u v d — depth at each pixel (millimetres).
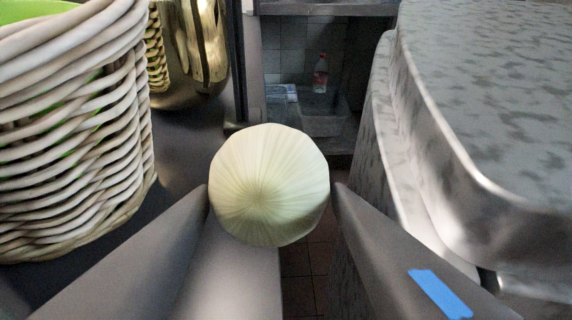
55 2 322
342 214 143
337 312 726
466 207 274
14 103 182
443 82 389
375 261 102
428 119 349
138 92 328
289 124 1696
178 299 281
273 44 1853
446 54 462
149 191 383
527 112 338
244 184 135
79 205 277
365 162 535
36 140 210
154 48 410
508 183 251
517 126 316
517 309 294
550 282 285
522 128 314
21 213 250
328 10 1082
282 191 136
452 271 93
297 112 1793
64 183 245
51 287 287
